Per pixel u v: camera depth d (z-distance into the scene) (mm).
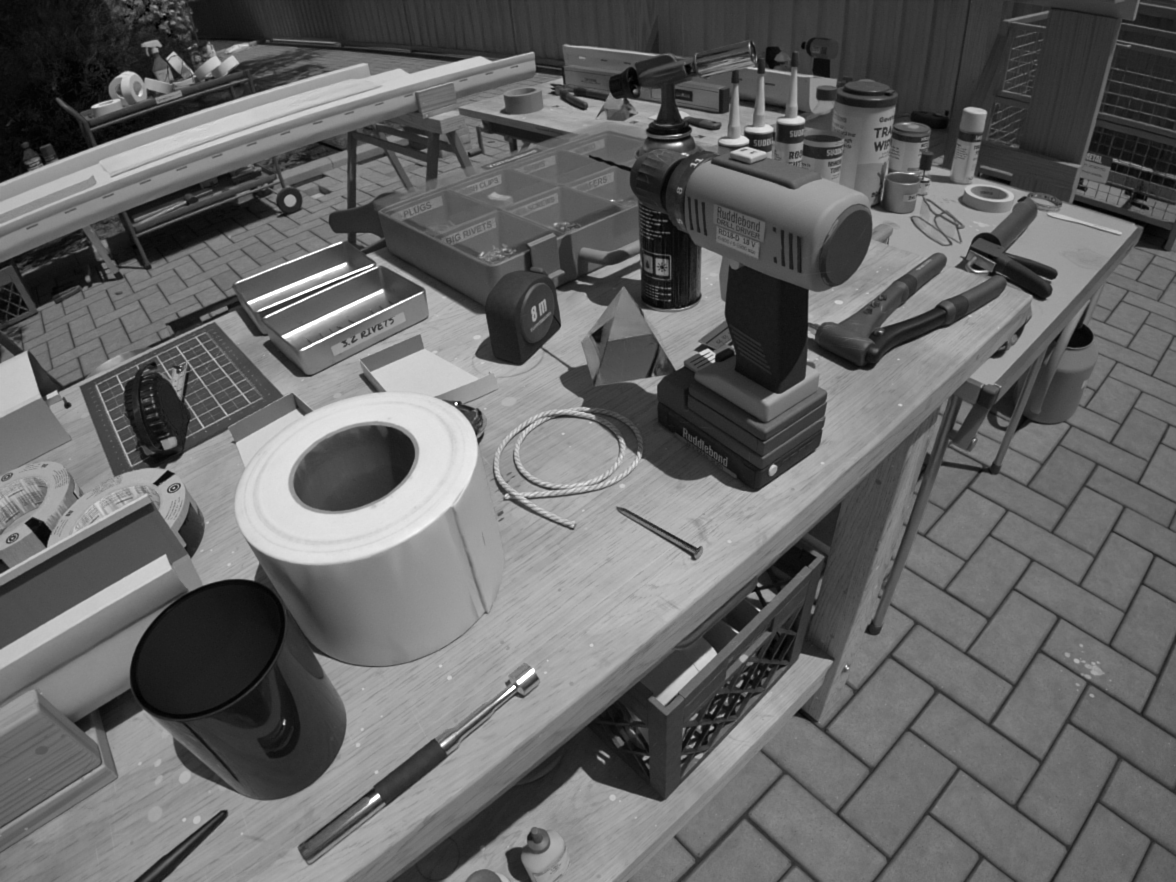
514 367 667
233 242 3447
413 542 366
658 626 428
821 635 1104
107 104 2972
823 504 520
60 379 2538
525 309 636
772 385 470
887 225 1149
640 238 692
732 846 1089
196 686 366
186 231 3679
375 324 713
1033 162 1820
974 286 714
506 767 379
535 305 649
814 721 1247
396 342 726
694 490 517
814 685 1121
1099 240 1165
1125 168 2804
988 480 1666
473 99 5348
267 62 8928
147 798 360
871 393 586
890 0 3550
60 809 350
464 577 413
